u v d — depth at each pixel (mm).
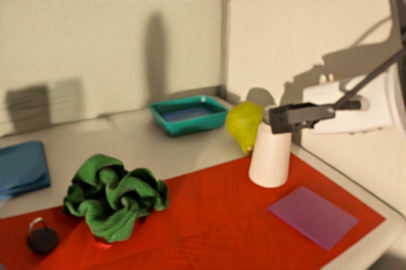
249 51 615
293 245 318
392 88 206
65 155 490
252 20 582
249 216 366
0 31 464
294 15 477
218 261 301
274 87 570
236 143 539
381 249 306
